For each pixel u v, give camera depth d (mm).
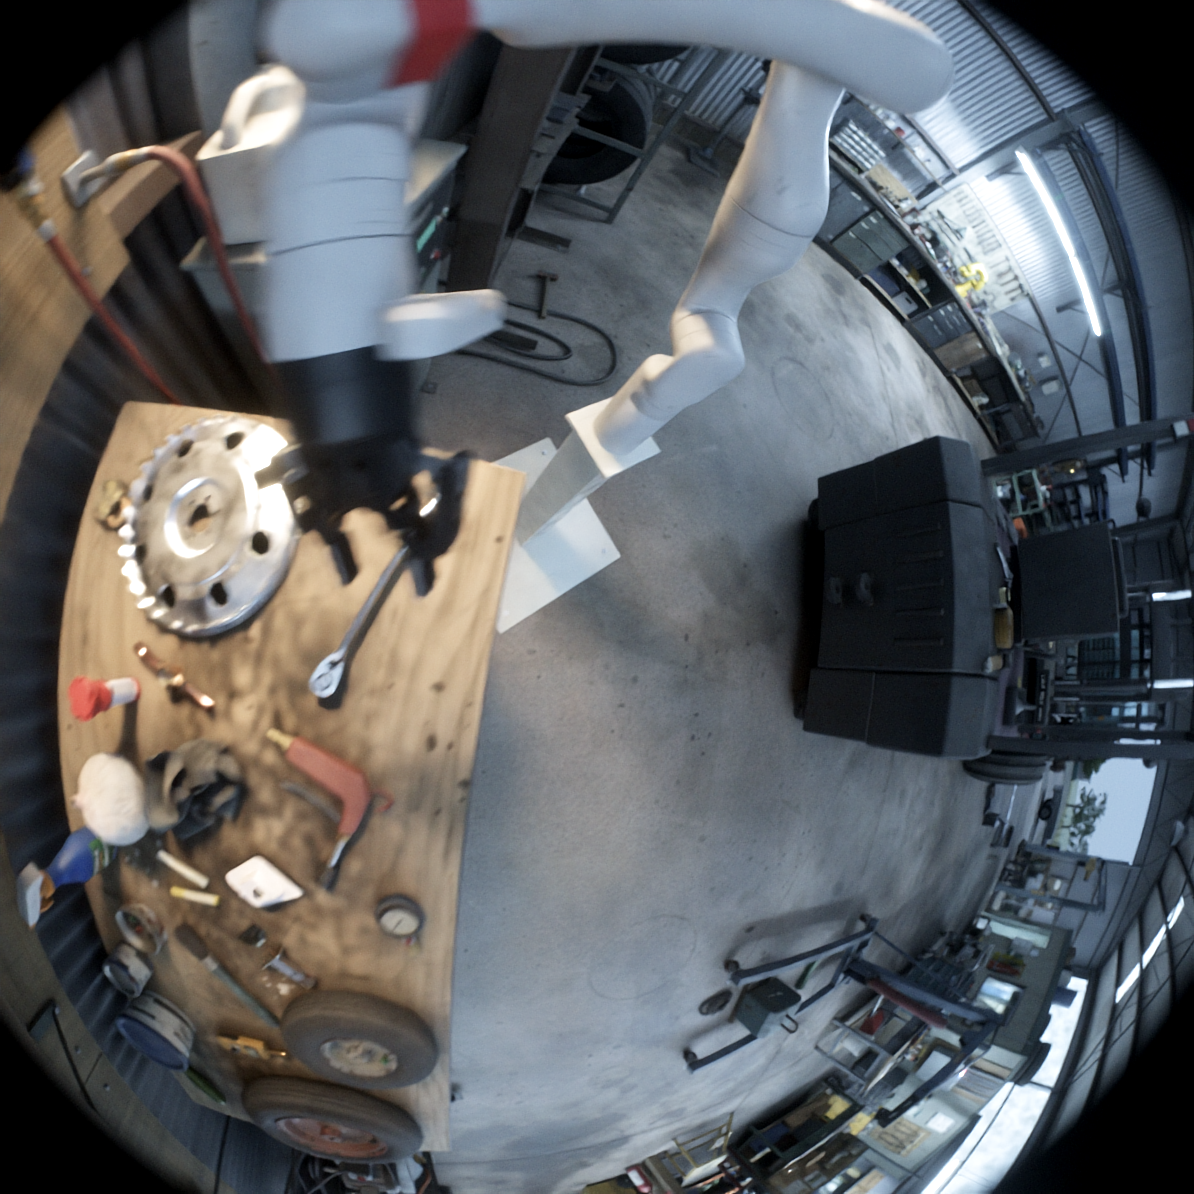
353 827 394
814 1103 1784
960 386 3632
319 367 131
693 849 1577
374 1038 299
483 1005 1171
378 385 153
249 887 319
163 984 213
